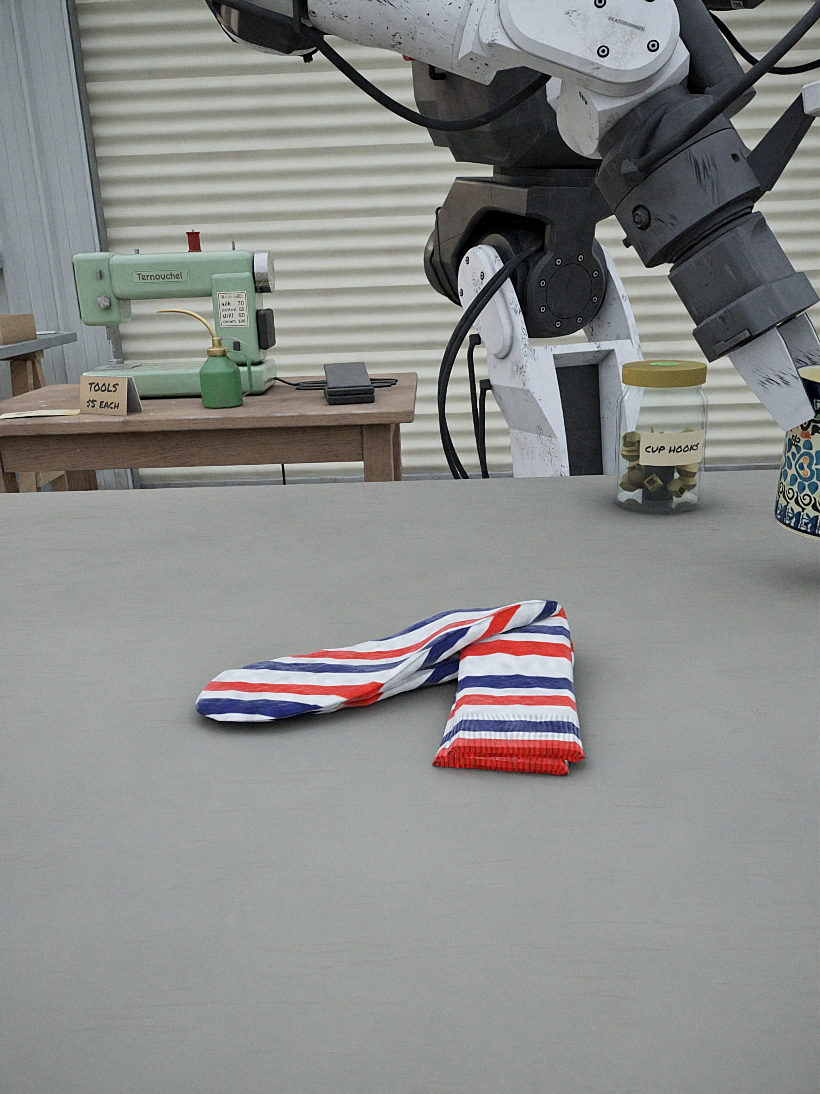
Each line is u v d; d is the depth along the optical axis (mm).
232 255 1778
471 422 3745
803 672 478
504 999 276
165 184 3481
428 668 472
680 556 665
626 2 524
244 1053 260
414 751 416
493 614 473
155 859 347
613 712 444
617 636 532
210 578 657
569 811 367
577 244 975
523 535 729
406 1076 251
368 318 3617
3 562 712
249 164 3447
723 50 560
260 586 637
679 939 297
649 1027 264
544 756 394
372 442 1665
